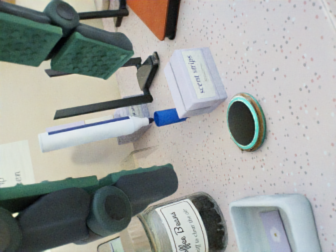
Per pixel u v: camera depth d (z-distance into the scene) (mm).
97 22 596
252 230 245
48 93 527
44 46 118
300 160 191
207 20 257
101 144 539
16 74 515
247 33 214
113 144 546
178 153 373
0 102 493
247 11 208
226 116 248
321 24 154
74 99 542
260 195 229
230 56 239
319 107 169
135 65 423
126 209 101
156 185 118
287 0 172
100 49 133
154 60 367
